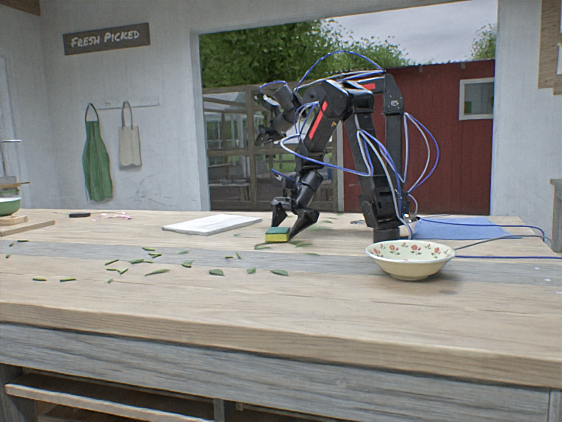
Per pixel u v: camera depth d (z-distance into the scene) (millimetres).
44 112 4616
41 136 4585
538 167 3331
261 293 796
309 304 730
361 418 623
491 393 561
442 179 6629
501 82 3318
